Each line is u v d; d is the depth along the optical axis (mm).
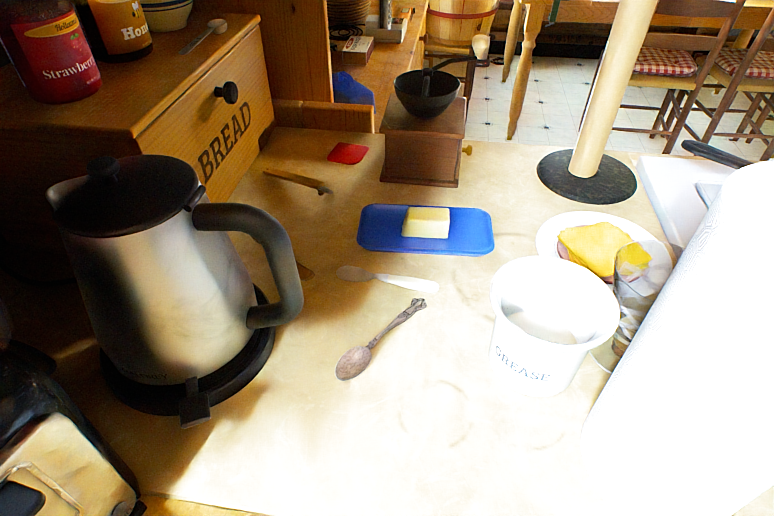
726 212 252
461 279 602
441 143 707
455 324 549
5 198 584
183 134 581
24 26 466
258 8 878
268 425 460
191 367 444
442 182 746
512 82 3236
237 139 731
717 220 260
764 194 260
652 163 770
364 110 868
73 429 298
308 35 897
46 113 508
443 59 3550
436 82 743
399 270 615
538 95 3084
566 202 720
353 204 720
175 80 570
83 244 361
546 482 419
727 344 261
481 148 838
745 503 343
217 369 465
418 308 564
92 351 525
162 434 454
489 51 3606
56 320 558
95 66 538
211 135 650
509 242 654
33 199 577
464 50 2470
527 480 420
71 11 495
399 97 697
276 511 403
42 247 637
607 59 634
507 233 668
